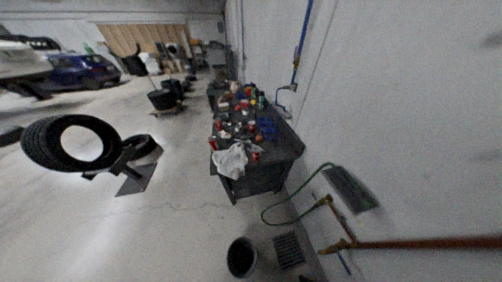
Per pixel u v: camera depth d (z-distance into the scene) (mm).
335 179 470
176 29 6918
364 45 355
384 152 353
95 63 4489
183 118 2896
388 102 324
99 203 1328
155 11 6116
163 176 1638
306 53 619
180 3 6222
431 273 282
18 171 1636
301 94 731
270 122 1105
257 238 1129
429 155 263
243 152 827
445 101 230
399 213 335
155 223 1199
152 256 1002
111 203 1334
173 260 989
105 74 4730
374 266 428
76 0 5229
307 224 906
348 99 441
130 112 3164
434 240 253
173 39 7208
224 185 931
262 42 1224
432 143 256
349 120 452
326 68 513
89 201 1341
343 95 458
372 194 406
